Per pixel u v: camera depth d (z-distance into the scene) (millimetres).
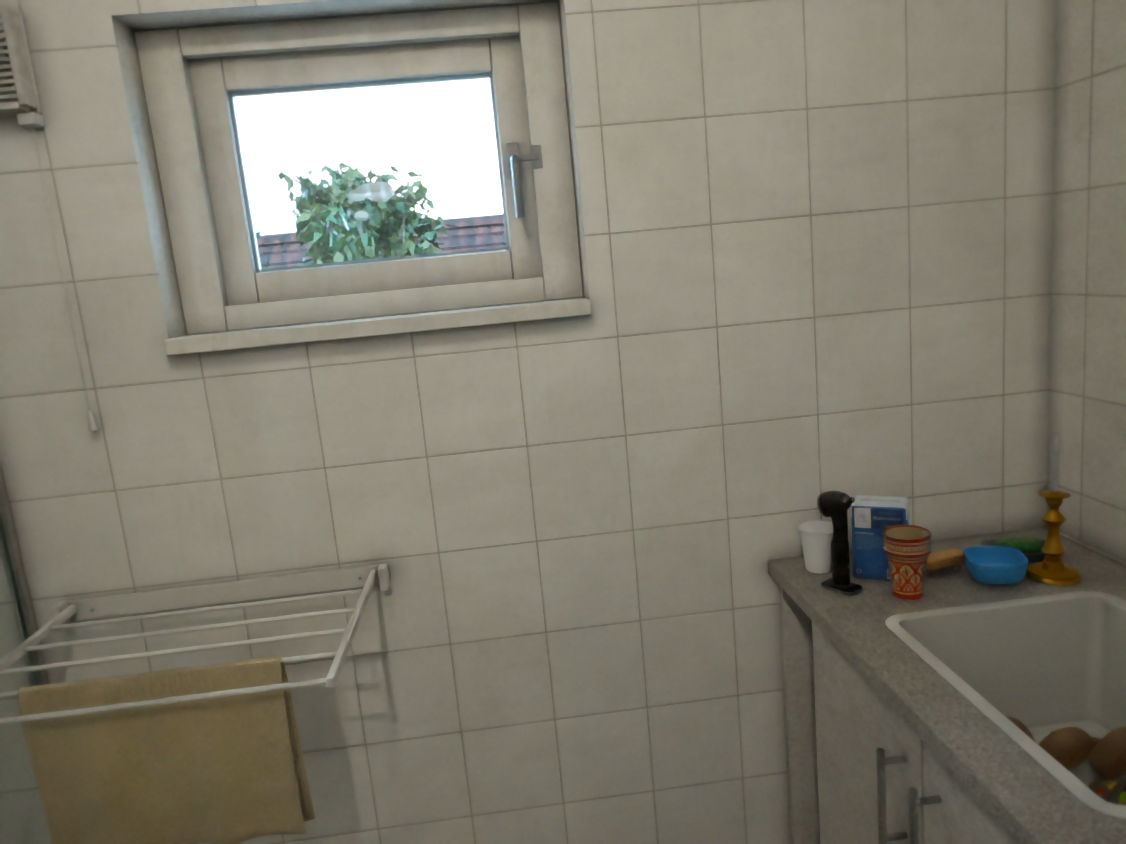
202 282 1575
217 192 1579
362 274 1630
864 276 1601
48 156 1434
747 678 1729
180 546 1574
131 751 1254
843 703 1403
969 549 1537
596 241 1544
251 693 1253
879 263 1599
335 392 1549
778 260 1581
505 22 1542
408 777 1700
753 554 1682
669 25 1488
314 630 1627
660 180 1535
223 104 1553
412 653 1654
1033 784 935
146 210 1466
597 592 1666
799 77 1524
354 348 1538
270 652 1627
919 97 1550
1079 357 1578
